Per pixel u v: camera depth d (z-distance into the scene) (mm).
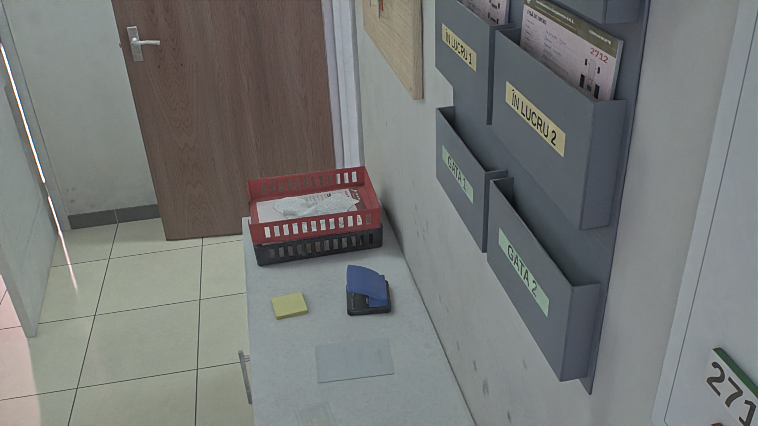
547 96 687
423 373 1433
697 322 523
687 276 528
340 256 1829
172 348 2715
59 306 2986
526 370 979
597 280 707
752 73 426
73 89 3219
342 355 1489
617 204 644
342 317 1606
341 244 1822
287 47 2998
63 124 3291
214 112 3108
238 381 2539
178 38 2924
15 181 2935
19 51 3086
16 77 3126
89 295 3049
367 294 1584
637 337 648
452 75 1012
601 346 727
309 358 1488
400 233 1841
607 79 615
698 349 526
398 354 1487
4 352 2731
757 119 427
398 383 1411
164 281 3119
